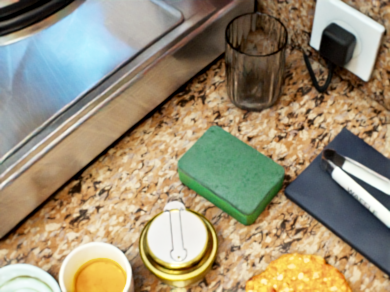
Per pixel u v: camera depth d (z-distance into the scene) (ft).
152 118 2.054
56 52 1.888
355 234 1.723
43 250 1.775
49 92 1.787
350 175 1.844
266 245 1.755
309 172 1.859
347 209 1.774
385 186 1.781
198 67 2.077
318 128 1.997
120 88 1.796
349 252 1.724
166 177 1.912
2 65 1.871
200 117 2.047
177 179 1.906
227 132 1.877
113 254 1.577
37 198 1.782
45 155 1.683
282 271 1.660
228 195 1.744
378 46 1.809
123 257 1.538
